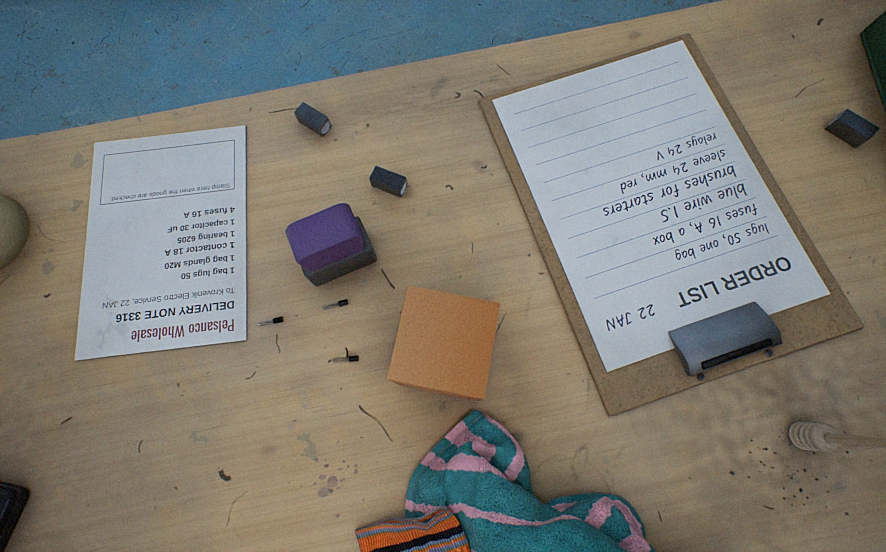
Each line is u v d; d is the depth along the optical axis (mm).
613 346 393
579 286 408
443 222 434
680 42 470
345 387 398
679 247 414
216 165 455
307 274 390
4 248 426
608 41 480
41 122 1468
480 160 449
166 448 389
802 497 364
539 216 428
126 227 441
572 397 389
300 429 390
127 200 449
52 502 382
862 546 354
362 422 390
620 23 485
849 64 462
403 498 373
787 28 476
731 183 428
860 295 403
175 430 393
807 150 440
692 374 379
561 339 402
